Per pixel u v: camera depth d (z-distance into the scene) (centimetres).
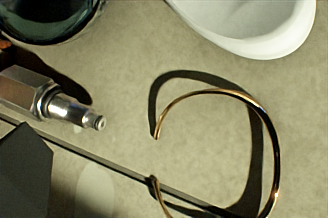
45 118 18.6
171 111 17.7
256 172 16.3
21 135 8.4
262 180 16.3
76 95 19.4
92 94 19.1
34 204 8.0
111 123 18.8
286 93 15.9
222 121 16.8
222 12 14.0
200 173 17.2
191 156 17.3
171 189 17.8
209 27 14.1
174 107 17.6
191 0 14.6
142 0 18.1
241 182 16.6
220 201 16.9
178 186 17.6
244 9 13.6
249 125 16.4
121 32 18.5
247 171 16.5
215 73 16.9
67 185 19.7
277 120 16.0
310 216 15.6
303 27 12.8
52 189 20.0
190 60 17.3
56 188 19.9
